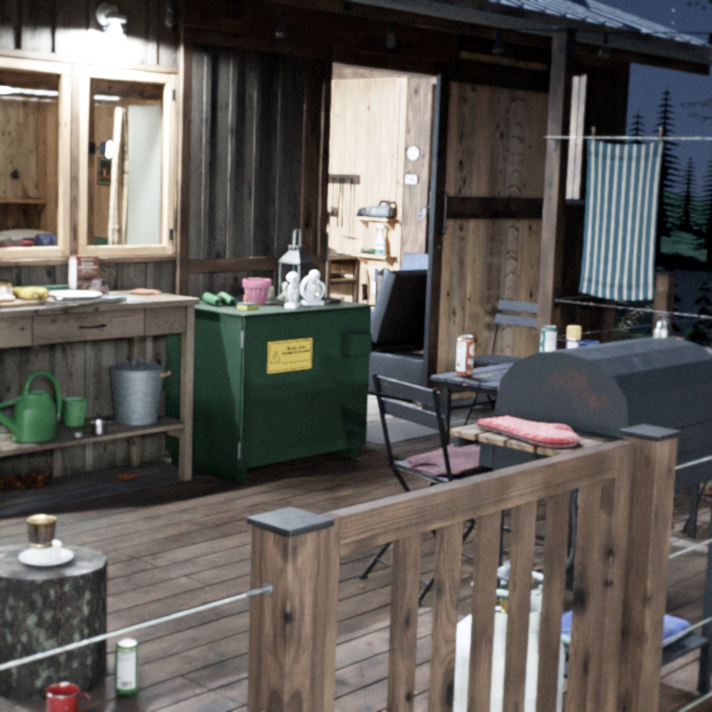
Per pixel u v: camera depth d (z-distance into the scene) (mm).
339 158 11332
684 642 3705
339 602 4457
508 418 3364
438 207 7901
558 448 3141
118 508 5573
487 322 8456
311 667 2043
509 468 2532
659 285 8008
